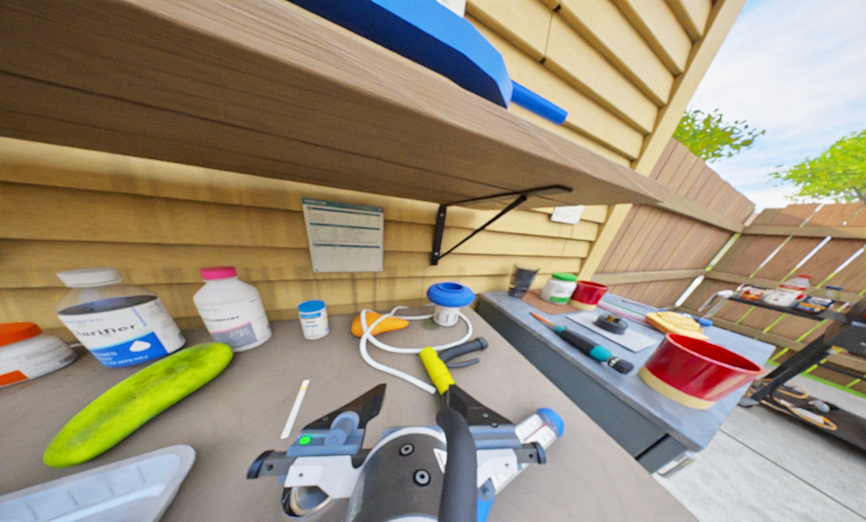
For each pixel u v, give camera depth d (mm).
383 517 61
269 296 399
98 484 141
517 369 330
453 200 337
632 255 1090
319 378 271
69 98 96
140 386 196
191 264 327
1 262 252
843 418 948
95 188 250
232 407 221
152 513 125
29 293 276
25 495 127
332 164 173
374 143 113
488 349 376
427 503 66
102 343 230
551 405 267
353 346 345
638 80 508
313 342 344
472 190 226
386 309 532
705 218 1170
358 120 87
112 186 255
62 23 51
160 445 181
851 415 972
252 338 309
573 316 494
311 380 267
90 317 216
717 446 844
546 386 300
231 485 160
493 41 354
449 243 512
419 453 88
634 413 262
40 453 167
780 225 1496
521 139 99
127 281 302
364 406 151
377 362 313
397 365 311
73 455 155
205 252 331
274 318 426
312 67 60
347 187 312
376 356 326
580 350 352
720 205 1266
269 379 262
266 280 377
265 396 238
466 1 308
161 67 65
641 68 494
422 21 73
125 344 241
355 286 467
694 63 538
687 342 290
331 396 247
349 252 412
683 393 253
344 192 368
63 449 155
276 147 140
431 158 129
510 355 365
